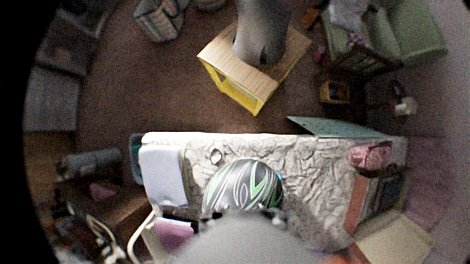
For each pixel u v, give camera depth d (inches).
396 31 20.36
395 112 25.72
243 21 11.67
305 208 22.23
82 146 29.36
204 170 19.54
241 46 16.15
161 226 15.47
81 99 28.08
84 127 29.63
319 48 43.86
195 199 19.40
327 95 39.30
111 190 21.06
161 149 16.50
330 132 25.92
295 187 21.75
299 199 21.93
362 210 19.24
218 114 40.72
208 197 11.76
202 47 38.87
